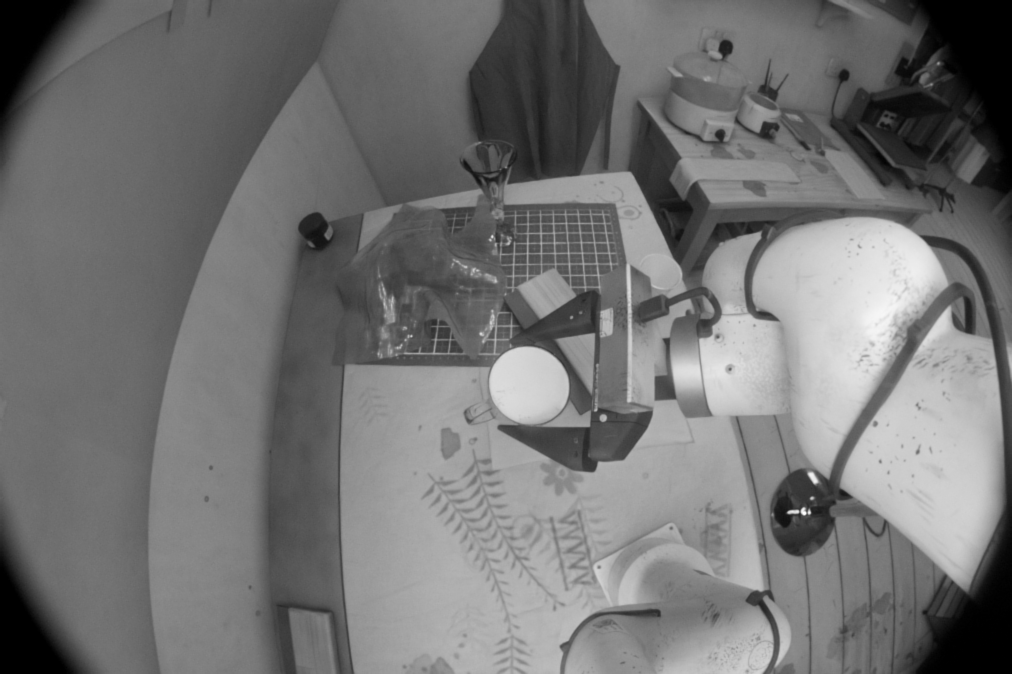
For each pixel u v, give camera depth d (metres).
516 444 0.498
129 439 0.246
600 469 0.469
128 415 0.245
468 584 0.419
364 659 0.373
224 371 0.481
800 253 0.112
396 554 0.445
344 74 0.884
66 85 0.068
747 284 0.147
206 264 0.458
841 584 0.861
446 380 0.554
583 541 0.429
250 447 0.510
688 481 0.443
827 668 0.689
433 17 0.769
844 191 0.776
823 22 0.608
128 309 0.230
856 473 0.086
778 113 0.820
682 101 0.839
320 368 0.594
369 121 1.061
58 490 0.114
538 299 0.567
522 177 1.330
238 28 0.247
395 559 0.442
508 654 0.368
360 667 0.367
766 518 1.074
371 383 0.566
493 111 1.042
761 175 0.817
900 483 0.062
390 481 0.493
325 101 0.889
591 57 0.878
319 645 0.370
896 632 0.629
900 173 0.777
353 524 0.468
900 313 0.072
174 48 0.155
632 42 0.863
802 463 1.134
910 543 0.813
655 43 0.858
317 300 0.663
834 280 0.094
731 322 0.188
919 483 0.054
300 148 0.760
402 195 1.397
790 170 0.822
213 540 0.373
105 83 0.100
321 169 0.873
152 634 0.206
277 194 0.666
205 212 0.402
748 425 1.248
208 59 0.222
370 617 0.404
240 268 0.544
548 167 1.277
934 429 0.052
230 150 0.422
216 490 0.410
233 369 0.503
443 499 0.475
